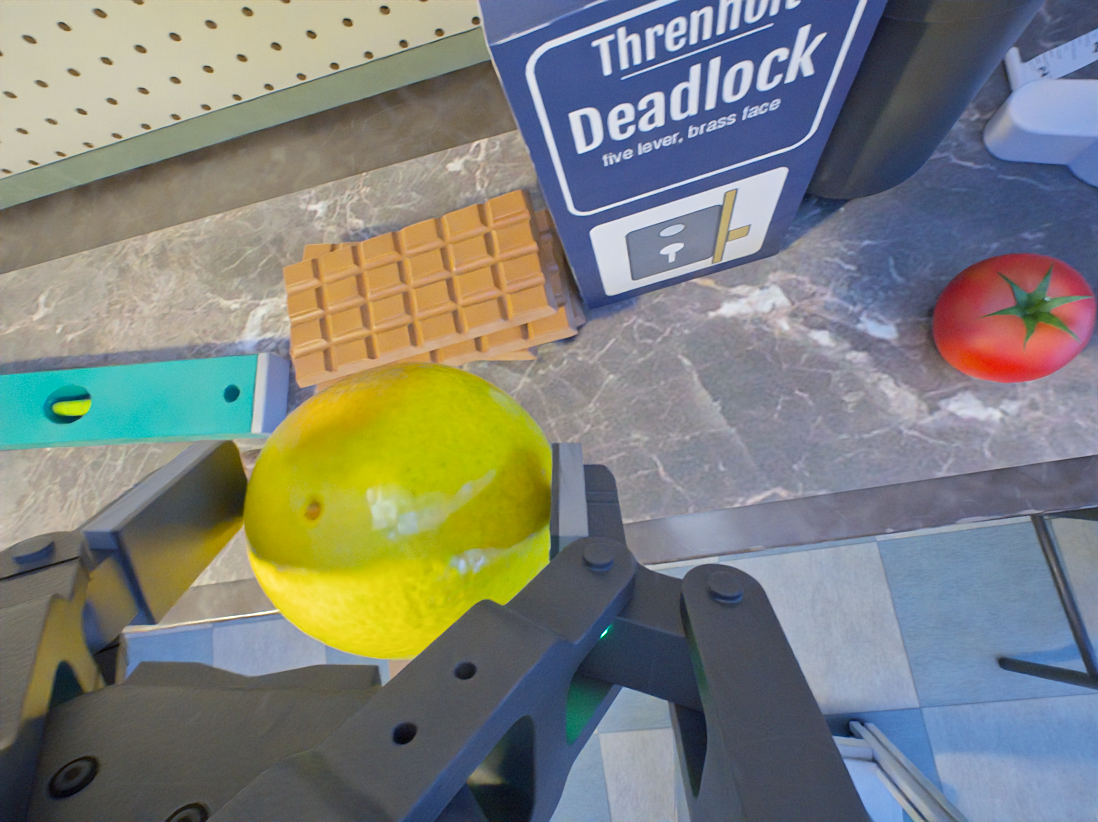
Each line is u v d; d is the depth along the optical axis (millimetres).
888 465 276
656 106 174
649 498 297
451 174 360
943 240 290
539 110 165
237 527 130
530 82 155
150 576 102
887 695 1022
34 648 65
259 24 332
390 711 57
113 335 394
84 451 381
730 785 57
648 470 300
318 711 64
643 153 195
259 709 64
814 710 63
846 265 298
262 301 373
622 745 1099
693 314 310
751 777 56
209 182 405
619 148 190
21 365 407
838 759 58
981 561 1029
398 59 393
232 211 392
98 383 361
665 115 179
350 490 107
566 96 162
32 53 330
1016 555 1020
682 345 308
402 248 314
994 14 179
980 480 268
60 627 73
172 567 108
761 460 289
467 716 57
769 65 168
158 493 105
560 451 120
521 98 159
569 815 1095
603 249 256
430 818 52
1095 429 260
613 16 140
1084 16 296
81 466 379
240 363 341
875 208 300
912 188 298
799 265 303
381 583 107
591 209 222
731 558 1120
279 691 66
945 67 199
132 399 353
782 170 226
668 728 1087
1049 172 285
